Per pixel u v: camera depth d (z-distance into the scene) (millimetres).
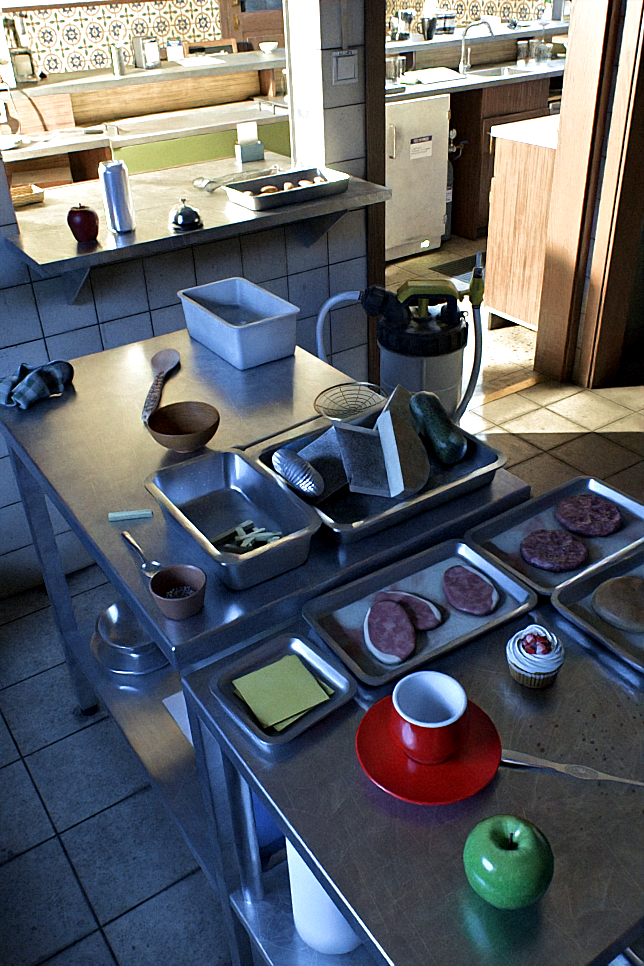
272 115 4129
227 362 1702
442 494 1237
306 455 1291
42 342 2233
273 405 1539
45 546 1826
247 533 1205
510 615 1074
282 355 1702
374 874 809
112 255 1957
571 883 794
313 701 981
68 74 4180
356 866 816
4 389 1566
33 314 2187
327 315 2723
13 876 1756
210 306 1830
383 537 1192
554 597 1100
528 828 762
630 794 873
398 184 4666
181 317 2431
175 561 1162
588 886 791
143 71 4178
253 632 1083
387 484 1240
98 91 4124
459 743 868
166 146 3875
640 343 3756
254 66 4323
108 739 2050
